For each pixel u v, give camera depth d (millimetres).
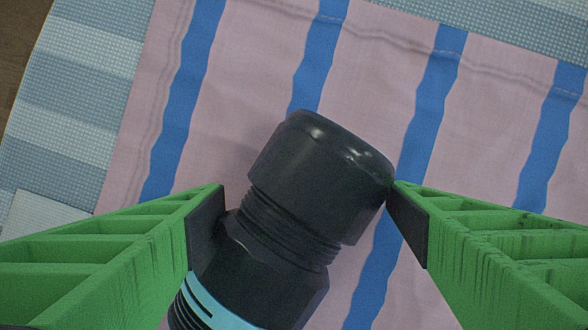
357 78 130
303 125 97
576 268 50
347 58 130
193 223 87
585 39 125
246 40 132
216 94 133
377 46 129
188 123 134
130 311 57
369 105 130
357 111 130
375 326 130
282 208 95
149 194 136
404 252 130
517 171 127
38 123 139
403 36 129
